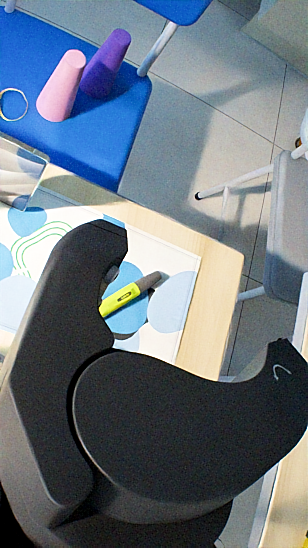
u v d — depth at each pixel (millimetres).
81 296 125
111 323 566
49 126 878
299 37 1668
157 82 1573
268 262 1089
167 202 1503
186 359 605
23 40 881
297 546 564
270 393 135
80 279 131
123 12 1567
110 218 589
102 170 912
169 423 107
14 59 867
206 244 649
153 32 1609
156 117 1544
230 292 653
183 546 98
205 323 627
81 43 941
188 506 93
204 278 638
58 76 766
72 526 90
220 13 1786
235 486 102
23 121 857
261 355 160
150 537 96
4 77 853
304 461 590
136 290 567
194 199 1552
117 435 97
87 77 887
